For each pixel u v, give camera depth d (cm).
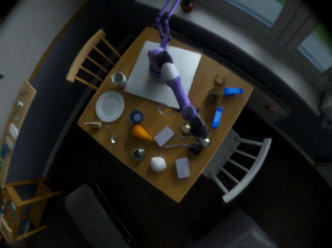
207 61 101.2
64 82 145.3
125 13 135.5
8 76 83.1
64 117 175.1
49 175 193.2
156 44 104.8
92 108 109.3
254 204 157.5
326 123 71.9
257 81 107.8
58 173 191.1
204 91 100.2
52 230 188.5
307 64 73.6
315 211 140.7
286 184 153.2
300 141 135.2
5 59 72.5
